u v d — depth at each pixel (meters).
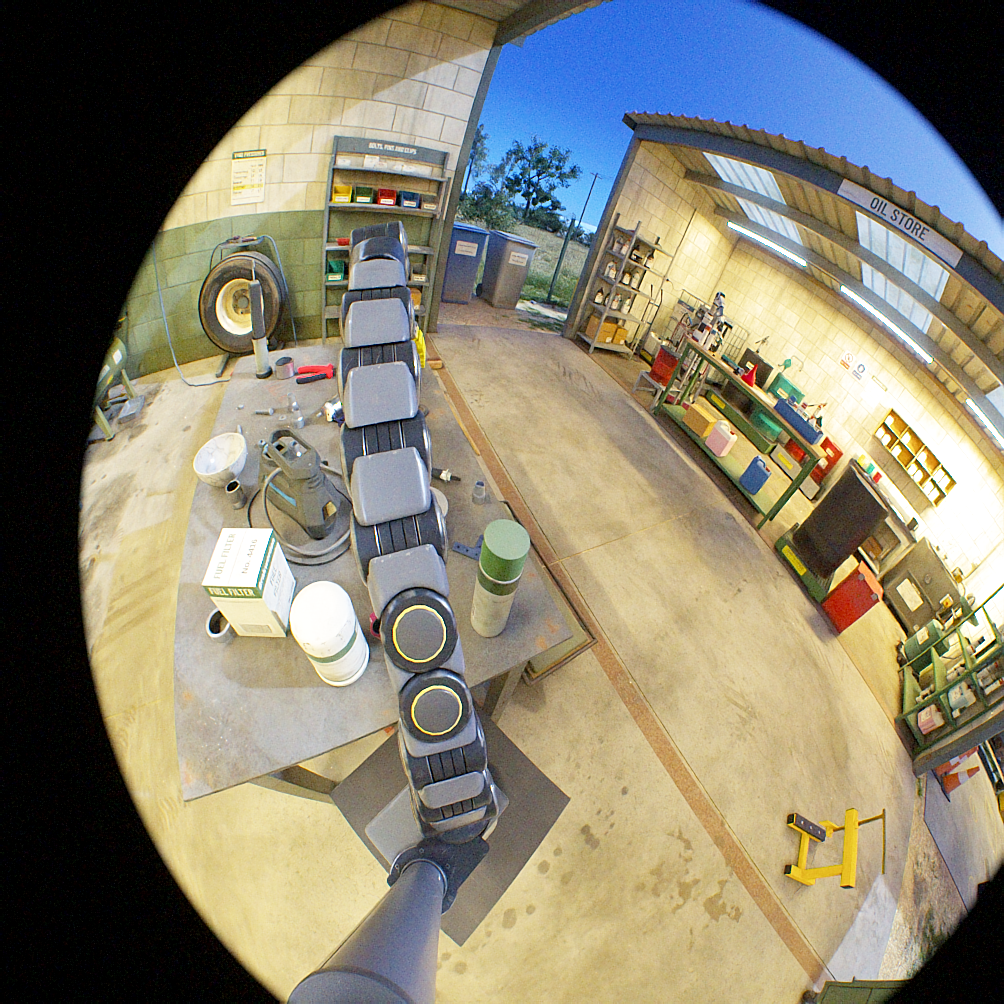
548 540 1.910
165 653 0.658
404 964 0.067
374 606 0.191
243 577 0.298
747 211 3.354
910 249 1.484
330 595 0.340
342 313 0.180
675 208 3.617
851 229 1.963
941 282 1.440
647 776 1.271
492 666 0.516
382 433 0.188
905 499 3.601
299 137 1.044
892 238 1.567
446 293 3.794
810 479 4.374
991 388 1.729
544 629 0.597
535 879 0.882
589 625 1.660
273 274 1.479
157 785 0.408
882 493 3.560
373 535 0.186
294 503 0.437
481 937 0.693
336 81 0.885
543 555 1.827
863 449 4.004
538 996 0.604
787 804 1.357
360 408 0.179
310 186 1.389
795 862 1.144
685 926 0.878
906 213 1.150
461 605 0.560
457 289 3.837
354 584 0.495
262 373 0.666
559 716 1.316
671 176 3.184
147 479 0.904
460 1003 0.517
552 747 1.222
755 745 1.542
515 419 2.574
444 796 0.230
